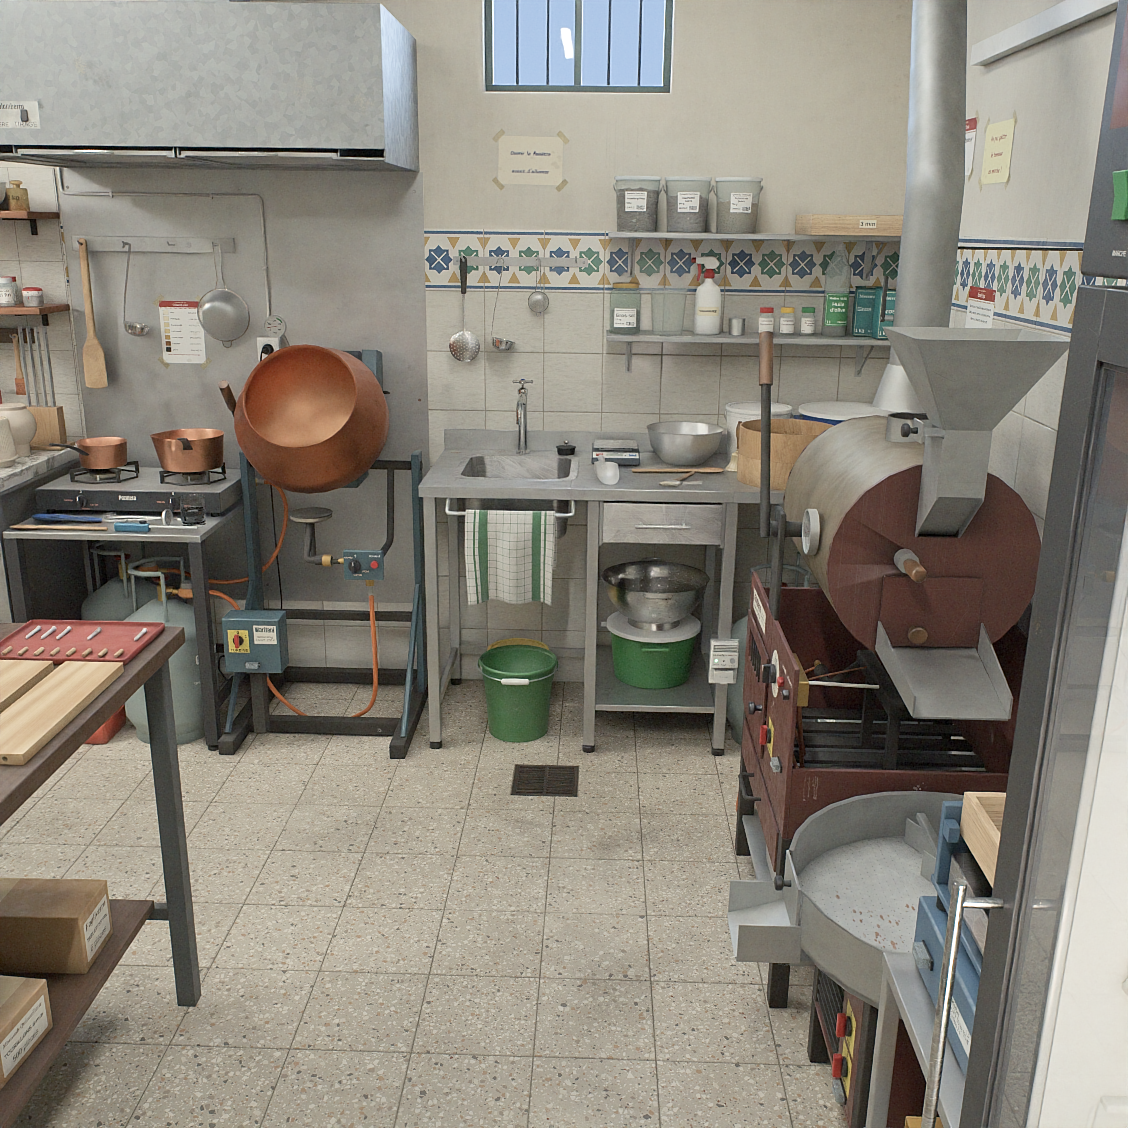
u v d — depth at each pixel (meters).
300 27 3.003
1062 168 2.461
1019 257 2.688
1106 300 0.785
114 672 1.964
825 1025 2.154
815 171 3.643
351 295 3.795
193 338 3.852
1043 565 0.885
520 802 3.309
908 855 2.203
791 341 3.566
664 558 4.035
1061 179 2.465
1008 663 2.501
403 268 3.764
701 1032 2.372
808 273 3.732
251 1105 2.160
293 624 4.154
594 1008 2.440
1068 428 0.843
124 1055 2.285
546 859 3.012
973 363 1.921
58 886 2.187
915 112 2.294
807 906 1.899
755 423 3.575
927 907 1.544
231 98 3.060
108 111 3.079
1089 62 2.335
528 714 3.657
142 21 3.010
